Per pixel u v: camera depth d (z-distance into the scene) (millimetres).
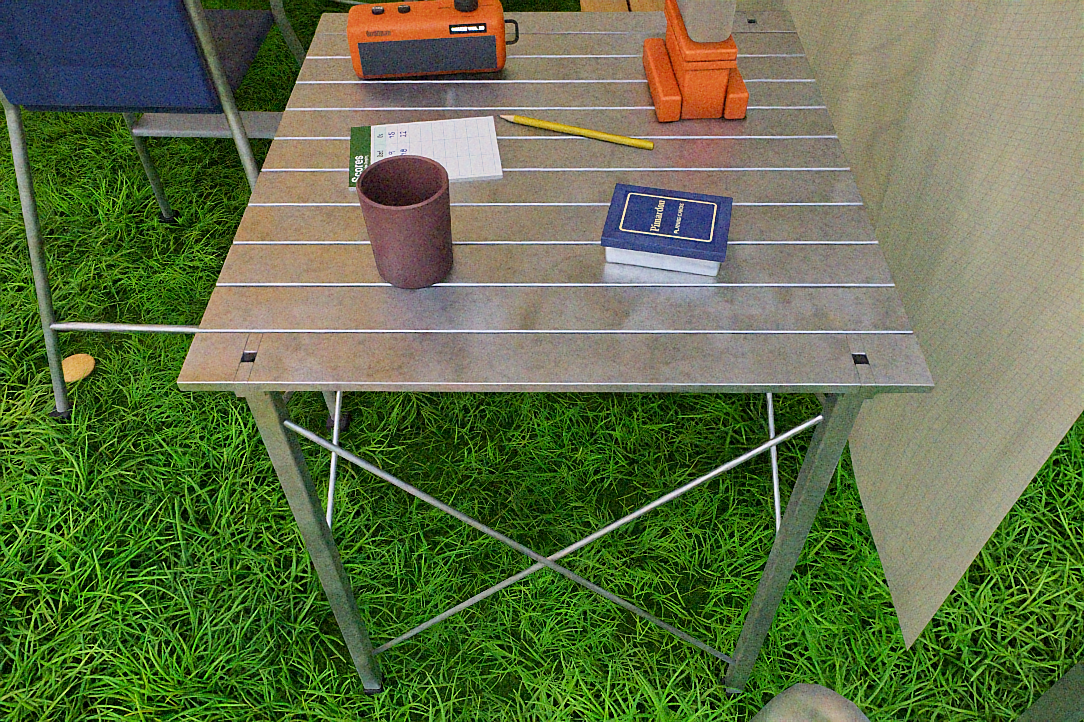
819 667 1169
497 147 864
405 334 695
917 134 1039
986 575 1255
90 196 1904
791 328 693
